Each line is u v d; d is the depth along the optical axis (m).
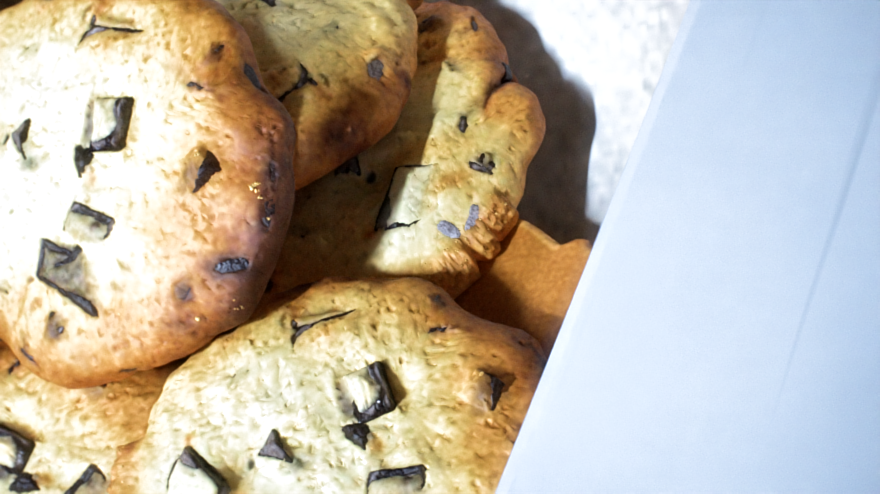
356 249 0.436
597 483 0.209
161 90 0.411
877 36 0.243
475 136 0.441
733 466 0.210
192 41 0.412
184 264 0.403
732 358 0.217
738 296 0.222
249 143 0.405
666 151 0.234
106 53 0.415
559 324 0.422
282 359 0.406
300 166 0.429
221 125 0.406
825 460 0.210
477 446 0.391
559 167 0.465
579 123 0.466
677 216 0.228
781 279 0.223
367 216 0.437
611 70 0.464
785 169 0.232
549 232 0.460
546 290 0.428
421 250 0.432
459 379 0.399
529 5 0.479
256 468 0.396
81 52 0.418
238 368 0.407
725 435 0.212
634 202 0.230
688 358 0.218
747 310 0.221
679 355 0.218
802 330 0.219
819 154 0.233
